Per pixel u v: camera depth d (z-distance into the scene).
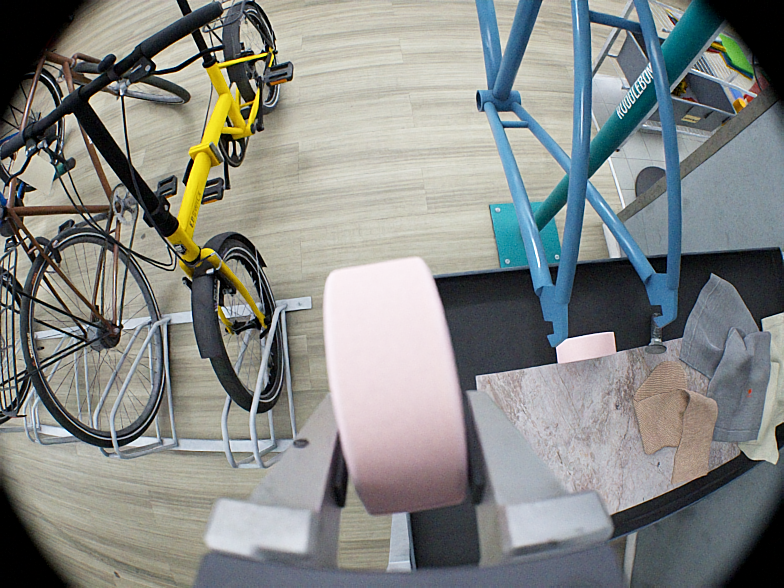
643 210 1.075
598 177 1.392
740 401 0.402
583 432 0.424
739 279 0.450
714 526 0.669
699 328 0.433
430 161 1.406
